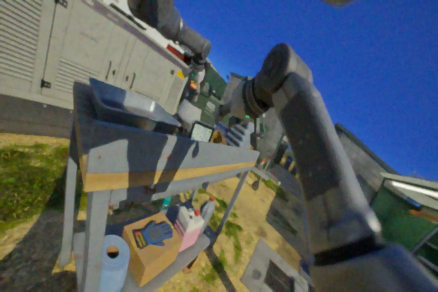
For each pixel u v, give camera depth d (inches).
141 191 13.17
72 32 37.03
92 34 42.62
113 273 18.12
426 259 101.07
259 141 11.38
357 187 3.98
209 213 45.46
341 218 3.78
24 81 32.80
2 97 31.68
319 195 4.75
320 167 4.96
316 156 5.22
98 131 7.74
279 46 8.02
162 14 11.96
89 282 10.84
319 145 5.20
